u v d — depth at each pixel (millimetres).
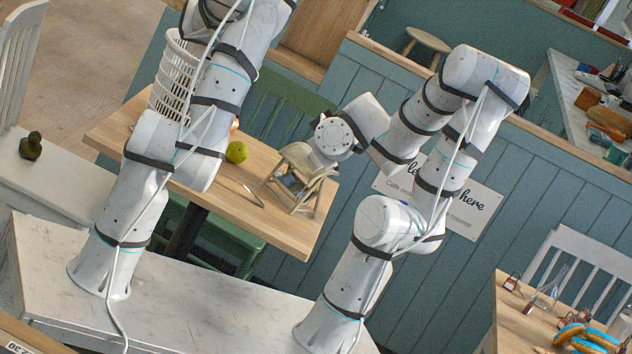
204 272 3010
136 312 2670
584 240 4064
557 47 7517
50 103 5436
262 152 3775
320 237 4406
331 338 2875
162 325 2672
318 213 3516
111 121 3410
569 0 10415
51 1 6832
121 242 2608
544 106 6472
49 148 3788
